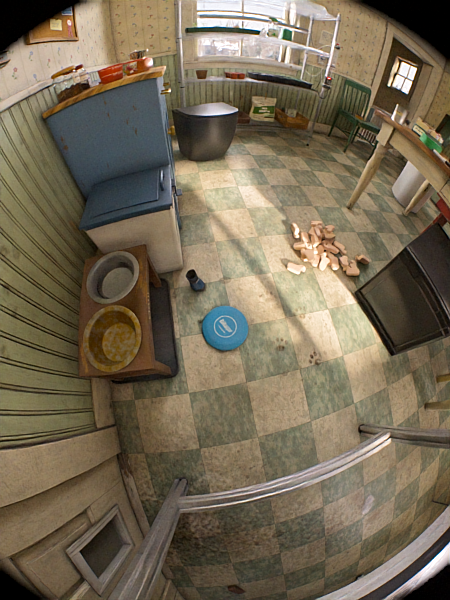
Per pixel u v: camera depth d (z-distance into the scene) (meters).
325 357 0.822
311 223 1.048
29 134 0.269
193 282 0.875
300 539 0.499
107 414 0.668
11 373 0.286
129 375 0.699
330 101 1.293
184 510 0.425
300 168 1.335
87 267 0.649
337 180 1.315
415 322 0.624
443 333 0.486
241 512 0.580
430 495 0.448
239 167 1.294
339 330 0.866
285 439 0.702
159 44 0.630
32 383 0.348
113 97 0.352
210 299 0.910
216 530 0.541
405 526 0.390
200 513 0.576
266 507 0.587
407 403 0.723
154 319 0.868
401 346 0.738
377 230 1.126
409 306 0.634
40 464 0.259
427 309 0.547
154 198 0.575
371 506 0.527
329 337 0.854
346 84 0.985
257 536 0.524
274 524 0.548
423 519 0.362
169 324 0.861
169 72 0.960
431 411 0.687
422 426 0.663
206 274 0.954
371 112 1.082
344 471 0.630
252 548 0.493
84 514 0.316
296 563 0.424
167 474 0.642
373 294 0.816
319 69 0.911
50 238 0.494
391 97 1.262
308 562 0.418
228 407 0.751
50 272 0.495
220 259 0.985
